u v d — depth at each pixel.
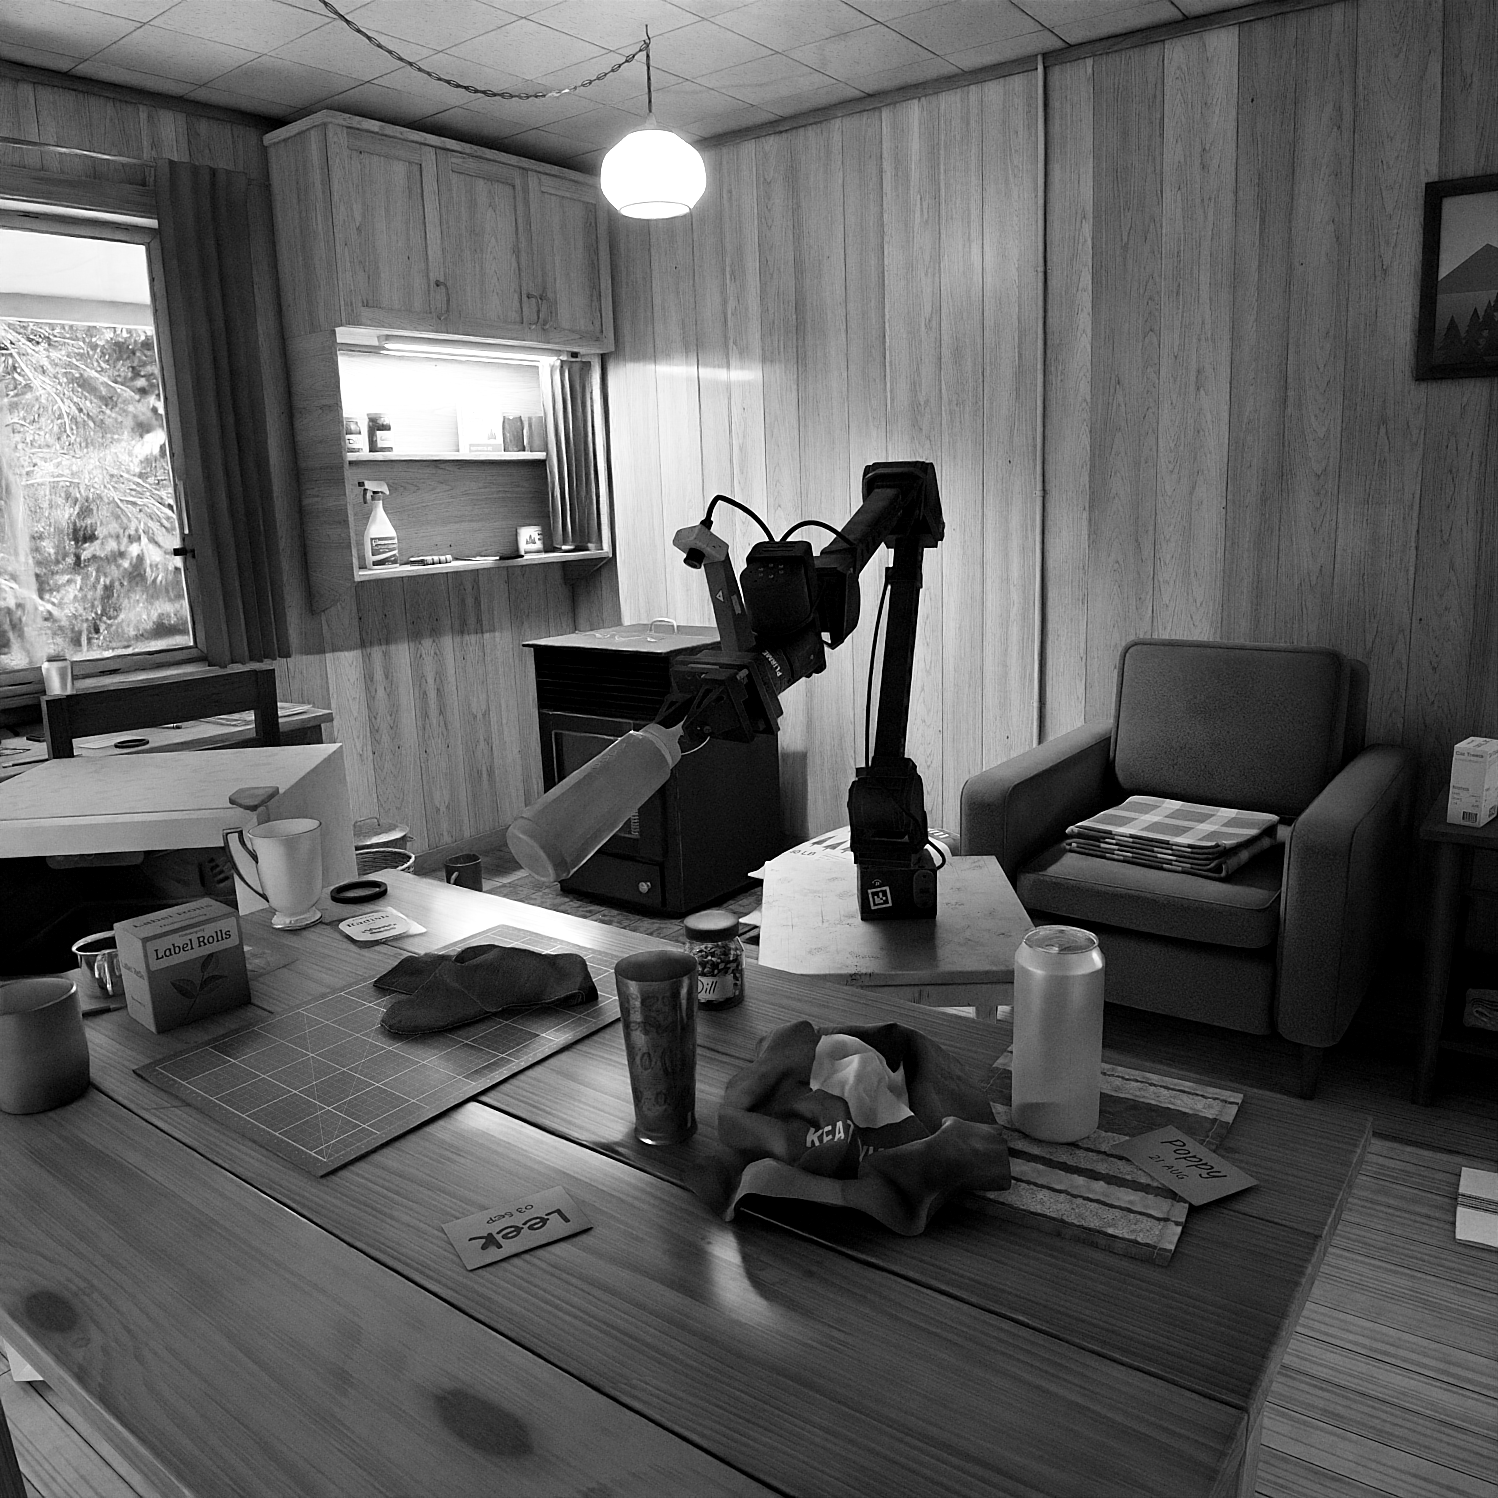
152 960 1.119
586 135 3.615
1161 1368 0.654
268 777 1.706
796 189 3.557
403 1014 1.133
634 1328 0.706
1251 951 2.350
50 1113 0.981
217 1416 0.640
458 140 3.600
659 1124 0.908
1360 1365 1.616
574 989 1.153
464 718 4.112
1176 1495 0.567
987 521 3.404
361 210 3.232
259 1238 0.804
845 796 3.898
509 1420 0.635
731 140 3.638
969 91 3.175
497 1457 0.609
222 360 3.174
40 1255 0.786
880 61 3.061
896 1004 1.147
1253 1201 0.805
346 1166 0.893
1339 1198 0.804
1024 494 3.320
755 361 3.772
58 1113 0.981
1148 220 2.968
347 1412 0.643
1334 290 2.745
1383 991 2.820
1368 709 2.888
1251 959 2.320
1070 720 3.373
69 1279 0.761
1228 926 2.295
